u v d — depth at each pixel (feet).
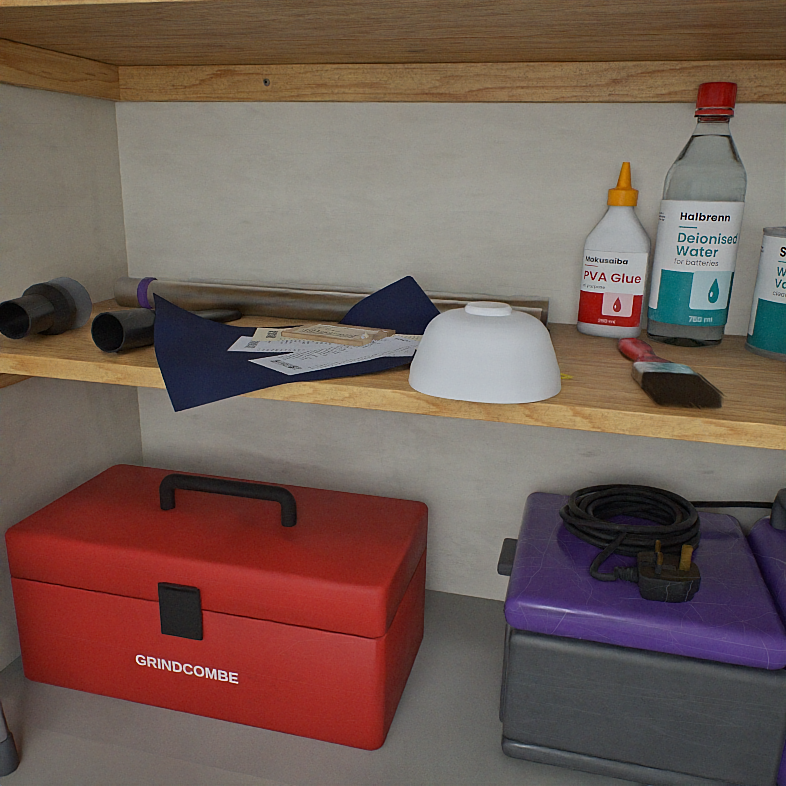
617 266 2.478
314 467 3.238
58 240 2.758
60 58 2.578
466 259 2.834
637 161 2.598
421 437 3.078
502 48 2.285
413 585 2.599
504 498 3.062
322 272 2.987
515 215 2.746
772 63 2.360
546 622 2.077
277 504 2.712
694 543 2.358
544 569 2.253
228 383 1.934
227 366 2.043
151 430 3.390
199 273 3.119
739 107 2.478
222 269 3.089
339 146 2.834
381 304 2.633
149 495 2.760
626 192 2.432
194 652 2.401
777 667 1.958
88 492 2.772
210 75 2.807
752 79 2.385
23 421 2.668
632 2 1.648
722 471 2.818
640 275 2.475
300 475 3.265
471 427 3.013
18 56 2.392
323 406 3.147
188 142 2.975
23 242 2.588
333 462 3.208
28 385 2.676
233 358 2.139
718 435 1.722
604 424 1.779
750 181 2.530
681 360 2.267
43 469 2.794
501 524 3.097
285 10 1.819
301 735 2.390
